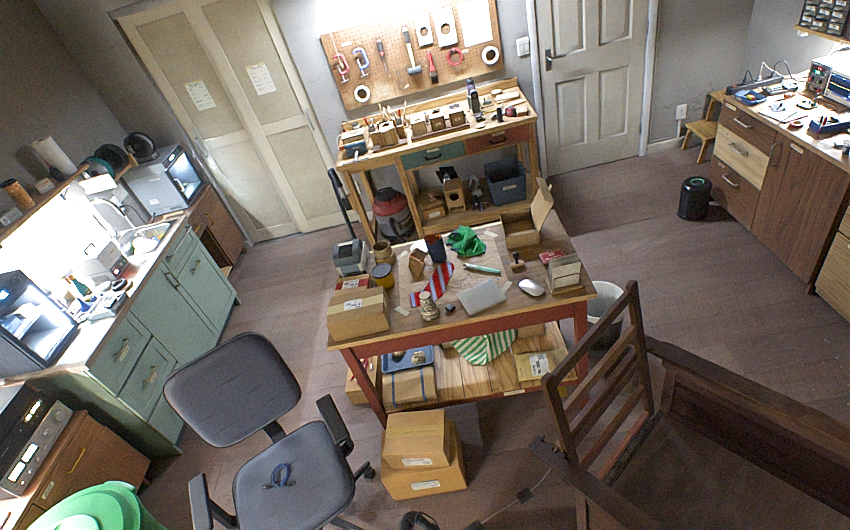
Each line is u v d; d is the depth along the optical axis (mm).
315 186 3944
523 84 3427
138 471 2420
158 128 3538
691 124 3609
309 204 4058
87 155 3124
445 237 2195
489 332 1865
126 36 3167
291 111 3518
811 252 2298
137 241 3003
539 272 1846
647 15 3159
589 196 3583
